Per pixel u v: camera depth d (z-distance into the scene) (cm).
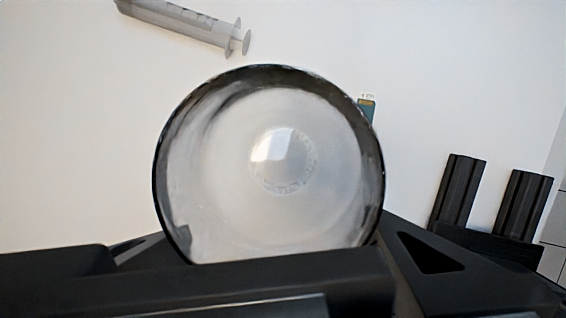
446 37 34.1
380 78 34.6
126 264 6.5
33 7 33.2
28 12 33.2
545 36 34.3
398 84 34.7
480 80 34.8
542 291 6.6
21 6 33.1
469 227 37.0
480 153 35.9
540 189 33.6
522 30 34.1
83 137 35.0
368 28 33.9
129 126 34.9
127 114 34.7
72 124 34.8
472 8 33.8
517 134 35.6
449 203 33.5
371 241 10.0
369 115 34.9
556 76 34.8
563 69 34.7
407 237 8.9
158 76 34.3
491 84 34.9
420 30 34.0
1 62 33.8
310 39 34.0
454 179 33.5
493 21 34.0
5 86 34.2
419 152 35.7
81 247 5.7
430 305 6.5
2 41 33.6
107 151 35.3
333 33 33.9
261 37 33.9
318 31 33.9
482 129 35.5
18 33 33.5
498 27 34.1
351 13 33.7
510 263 32.7
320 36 33.9
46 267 5.3
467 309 6.4
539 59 34.6
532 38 34.3
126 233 36.5
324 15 33.7
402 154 35.7
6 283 5.0
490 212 36.8
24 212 36.0
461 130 35.5
